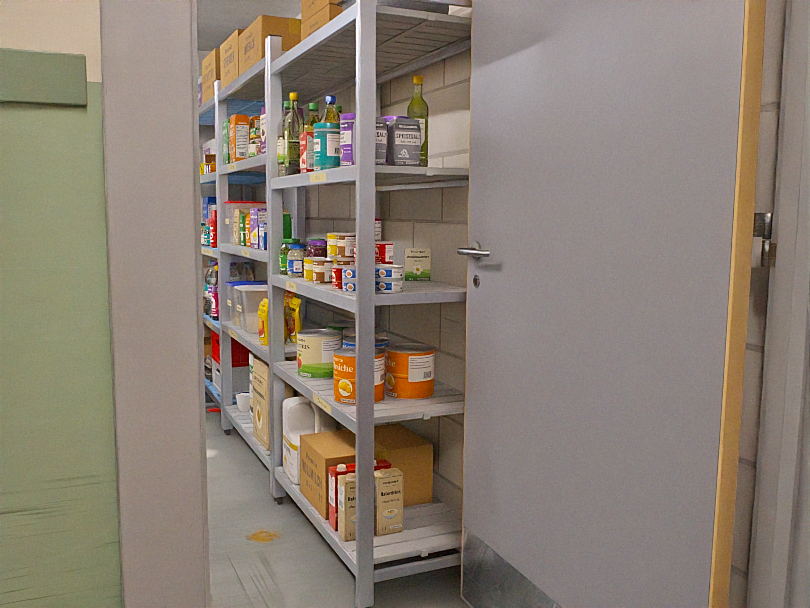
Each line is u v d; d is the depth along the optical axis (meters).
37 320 0.591
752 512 1.427
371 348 2.029
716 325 1.262
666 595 1.399
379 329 2.727
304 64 2.654
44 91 0.569
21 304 0.584
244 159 3.181
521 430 1.864
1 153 0.567
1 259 0.575
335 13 2.475
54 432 0.605
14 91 0.561
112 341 0.603
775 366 1.228
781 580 1.218
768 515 1.251
